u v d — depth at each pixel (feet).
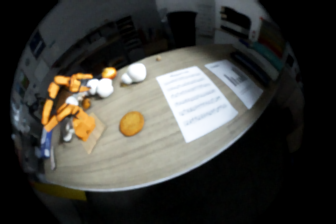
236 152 2.743
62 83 0.576
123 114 1.082
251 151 2.475
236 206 1.336
